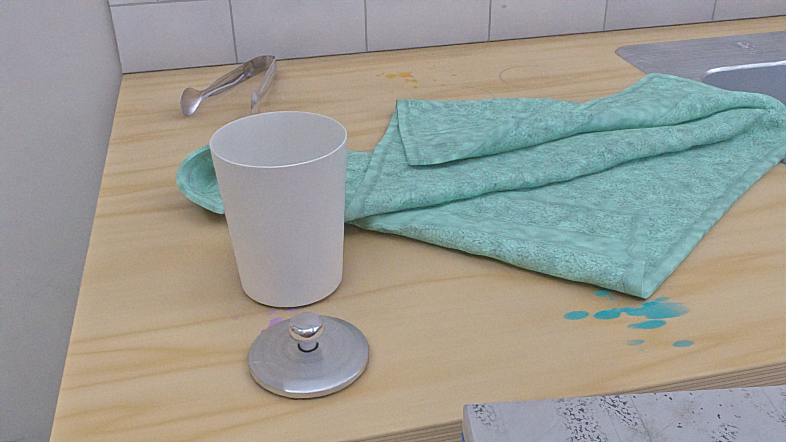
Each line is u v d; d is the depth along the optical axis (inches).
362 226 21.99
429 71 33.53
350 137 27.68
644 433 13.09
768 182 24.20
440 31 36.12
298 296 18.66
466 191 22.55
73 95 34.10
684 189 23.55
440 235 20.89
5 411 41.41
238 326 18.38
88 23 32.77
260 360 16.81
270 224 17.42
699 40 36.12
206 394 16.39
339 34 35.11
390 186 22.51
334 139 18.92
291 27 34.47
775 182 24.20
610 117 25.83
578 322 18.30
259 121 19.21
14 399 41.17
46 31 32.55
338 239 18.72
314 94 31.39
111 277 20.25
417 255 20.92
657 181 23.96
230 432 15.44
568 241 20.67
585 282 19.49
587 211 22.18
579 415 13.47
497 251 20.12
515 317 18.50
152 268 20.59
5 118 33.93
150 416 15.86
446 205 22.61
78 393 16.48
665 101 27.24
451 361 17.17
